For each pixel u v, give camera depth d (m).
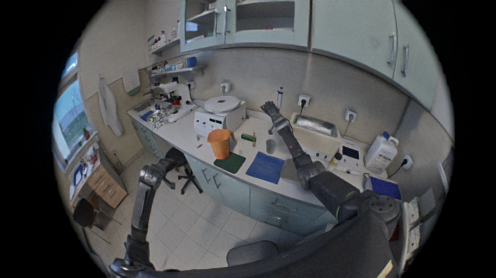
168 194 1.318
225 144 0.646
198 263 0.721
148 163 1.676
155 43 0.852
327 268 0.051
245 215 1.136
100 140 0.915
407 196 0.262
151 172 0.298
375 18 0.137
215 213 1.221
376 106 0.580
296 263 0.062
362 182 0.552
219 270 0.105
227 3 0.354
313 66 0.675
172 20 0.764
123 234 0.622
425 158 0.181
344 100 0.698
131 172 1.454
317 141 0.651
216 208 1.272
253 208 0.904
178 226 1.015
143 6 0.567
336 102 0.736
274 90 0.901
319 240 0.111
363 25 0.201
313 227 0.733
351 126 0.765
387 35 0.151
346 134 0.819
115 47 0.646
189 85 1.151
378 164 0.547
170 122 1.006
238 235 1.038
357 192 0.185
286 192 0.553
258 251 0.746
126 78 1.078
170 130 0.929
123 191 1.017
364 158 0.678
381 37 0.180
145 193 0.258
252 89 0.973
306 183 0.378
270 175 0.617
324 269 0.051
